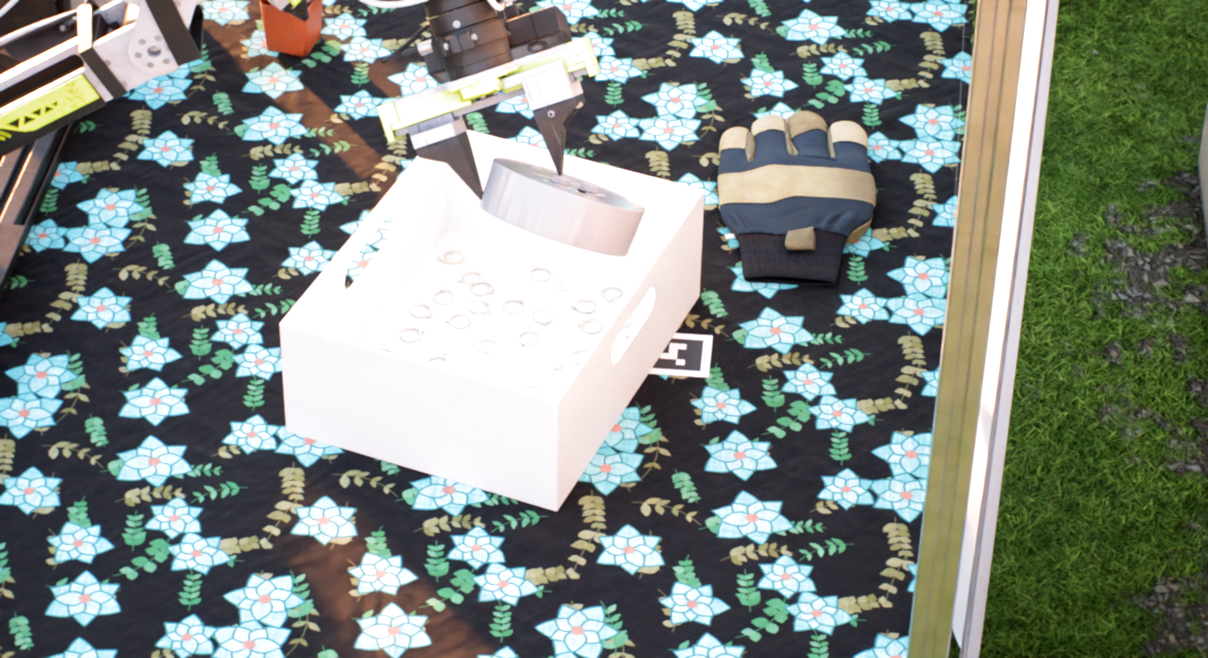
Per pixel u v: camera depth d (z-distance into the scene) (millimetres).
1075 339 3957
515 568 2521
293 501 2580
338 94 3054
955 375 2101
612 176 2762
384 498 2585
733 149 2964
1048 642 3517
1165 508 3702
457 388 2537
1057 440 3799
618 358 2628
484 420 2546
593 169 2766
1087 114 4361
